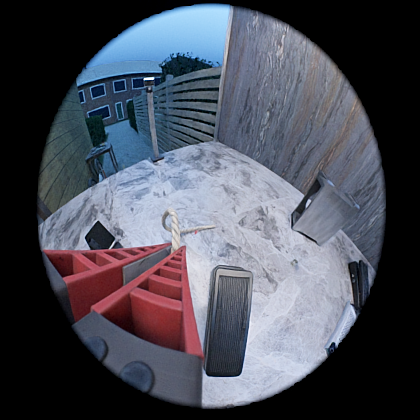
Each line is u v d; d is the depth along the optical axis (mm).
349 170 232
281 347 106
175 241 93
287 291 180
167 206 303
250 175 474
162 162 467
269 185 444
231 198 356
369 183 165
